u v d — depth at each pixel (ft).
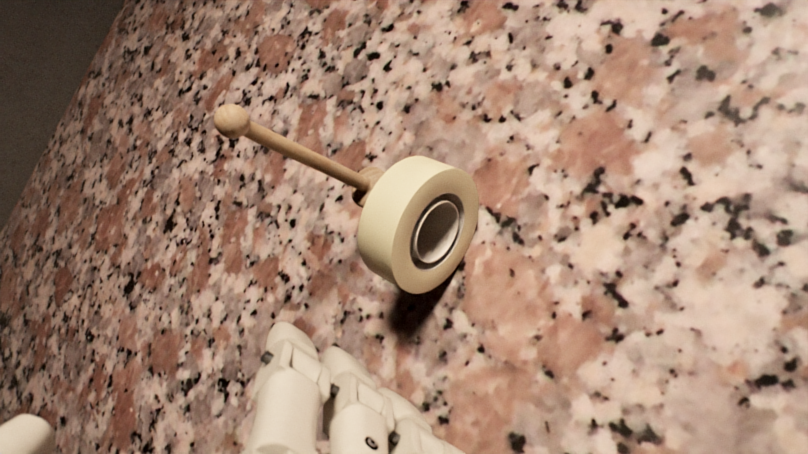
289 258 1.024
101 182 1.509
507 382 0.735
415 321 0.839
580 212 0.742
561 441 0.678
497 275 0.785
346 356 0.540
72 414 1.289
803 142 0.618
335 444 0.409
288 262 1.023
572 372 0.693
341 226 0.974
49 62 2.289
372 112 1.006
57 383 1.363
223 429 1.001
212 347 1.076
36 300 1.542
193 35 1.444
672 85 0.719
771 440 0.563
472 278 0.805
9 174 2.384
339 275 0.946
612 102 0.759
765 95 0.653
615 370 0.666
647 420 0.632
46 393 1.380
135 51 1.609
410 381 0.816
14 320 1.588
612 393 0.660
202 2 1.465
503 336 0.756
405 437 0.465
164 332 1.174
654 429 0.625
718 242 0.640
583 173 0.755
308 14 1.192
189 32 1.460
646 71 0.743
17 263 1.677
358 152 0.999
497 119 0.855
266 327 1.009
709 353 0.616
